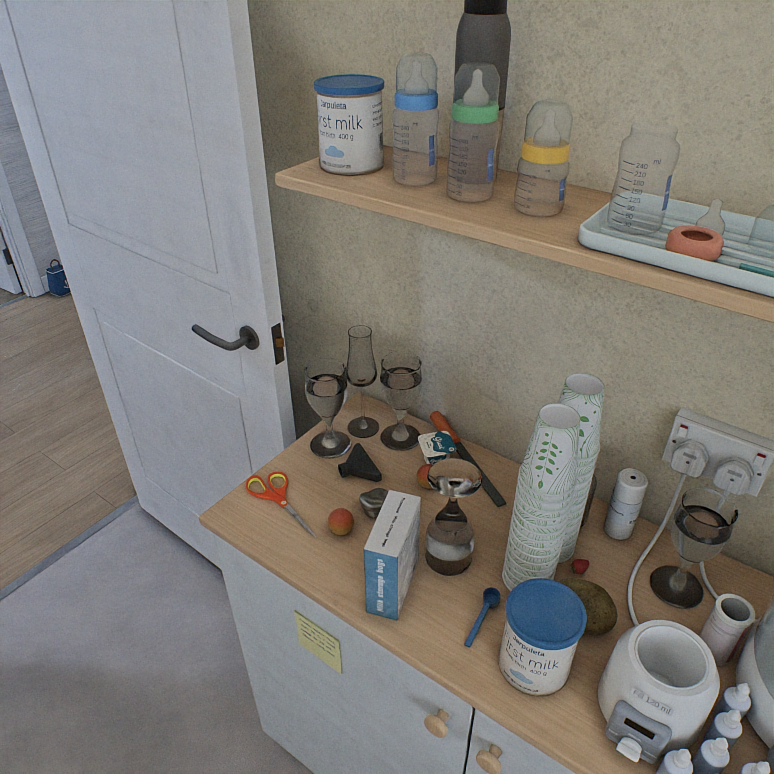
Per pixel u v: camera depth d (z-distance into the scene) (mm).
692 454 980
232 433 1595
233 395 1503
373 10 1006
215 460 1733
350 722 1228
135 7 1083
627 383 1057
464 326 1207
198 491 1913
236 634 1922
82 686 1788
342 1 1031
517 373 1185
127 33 1129
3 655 1863
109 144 1335
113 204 1440
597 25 827
